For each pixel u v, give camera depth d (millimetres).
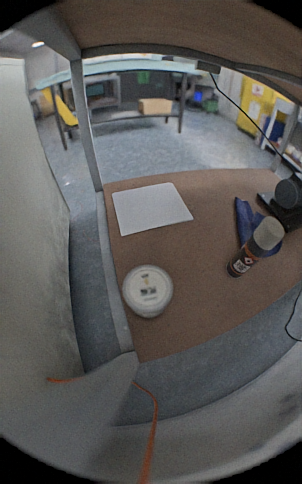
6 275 206
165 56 2238
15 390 85
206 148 1378
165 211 626
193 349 469
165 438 169
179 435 174
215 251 528
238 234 572
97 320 525
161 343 360
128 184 729
